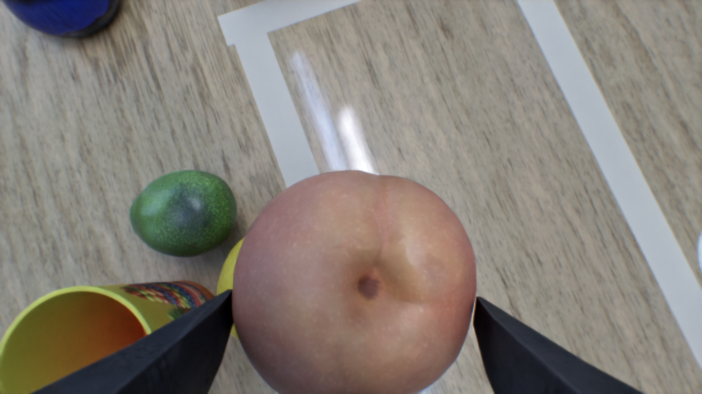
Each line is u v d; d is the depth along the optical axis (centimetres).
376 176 12.1
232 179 32.5
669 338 30.6
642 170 32.4
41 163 32.8
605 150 32.7
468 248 11.1
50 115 33.4
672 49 33.8
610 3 34.4
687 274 31.3
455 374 30.4
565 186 32.3
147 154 32.9
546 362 8.3
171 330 9.5
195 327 9.7
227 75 33.7
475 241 31.7
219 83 33.7
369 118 33.2
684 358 30.4
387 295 10.4
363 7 34.5
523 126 33.0
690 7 34.3
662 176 32.3
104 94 33.6
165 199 24.9
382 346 9.4
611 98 33.3
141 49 34.1
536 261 31.5
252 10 34.5
